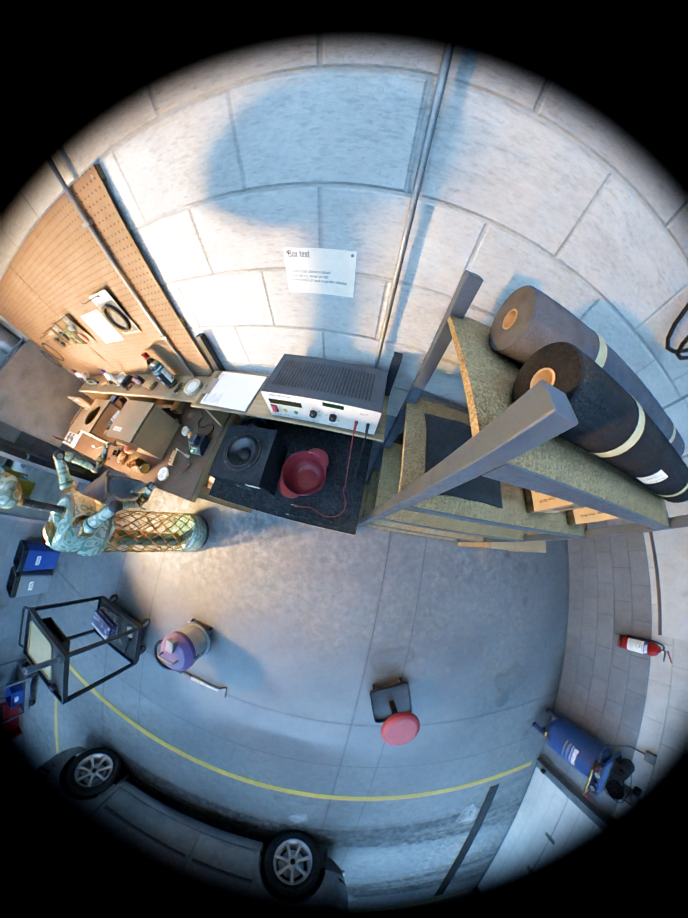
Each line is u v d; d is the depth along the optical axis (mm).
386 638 1356
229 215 226
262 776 650
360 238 290
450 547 1702
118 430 669
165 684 891
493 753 787
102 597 946
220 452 789
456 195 166
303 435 1104
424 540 1711
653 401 168
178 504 1586
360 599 1475
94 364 699
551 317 173
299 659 1224
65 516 399
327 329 559
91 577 1087
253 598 1381
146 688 813
